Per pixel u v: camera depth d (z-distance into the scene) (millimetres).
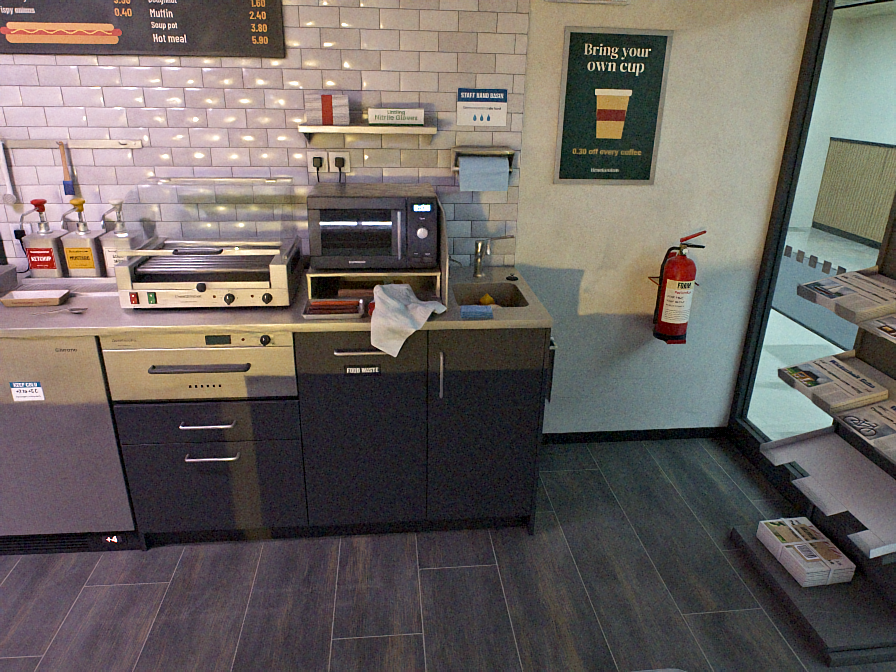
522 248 2842
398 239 2280
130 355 2109
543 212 2791
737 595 2279
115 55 2377
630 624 2147
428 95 2550
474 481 2441
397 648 2036
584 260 2894
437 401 2295
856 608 2145
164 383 2158
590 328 3025
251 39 2391
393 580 2319
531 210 2782
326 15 2404
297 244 2462
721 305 3054
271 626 2106
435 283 2467
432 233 2328
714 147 2763
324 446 2315
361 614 2165
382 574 2346
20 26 2291
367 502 2425
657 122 2680
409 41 2469
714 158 2781
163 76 2422
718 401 3257
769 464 2950
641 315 3028
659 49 2575
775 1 2563
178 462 2276
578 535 2576
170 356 2125
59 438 2193
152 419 2203
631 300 2993
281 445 2295
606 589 2298
